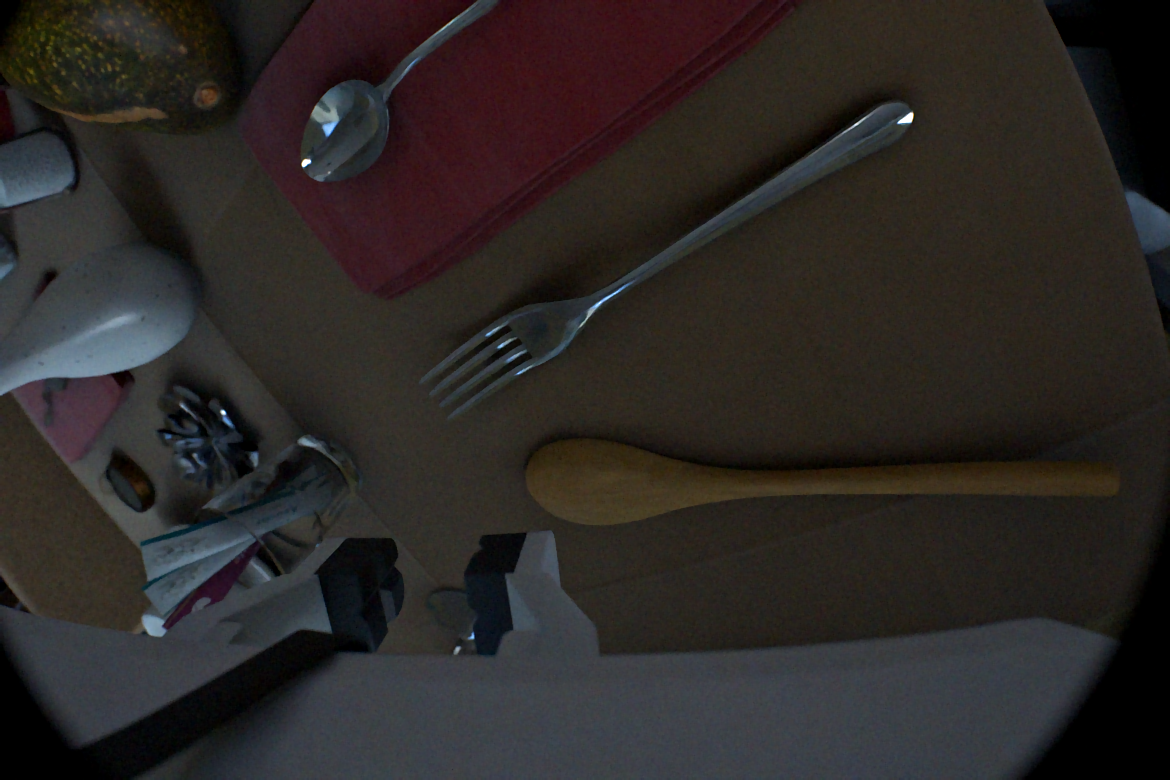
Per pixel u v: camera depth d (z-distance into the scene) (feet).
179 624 0.280
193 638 0.268
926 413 0.600
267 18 0.649
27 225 1.046
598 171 0.604
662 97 0.533
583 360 0.722
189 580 0.791
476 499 0.918
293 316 0.869
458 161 0.612
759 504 0.732
